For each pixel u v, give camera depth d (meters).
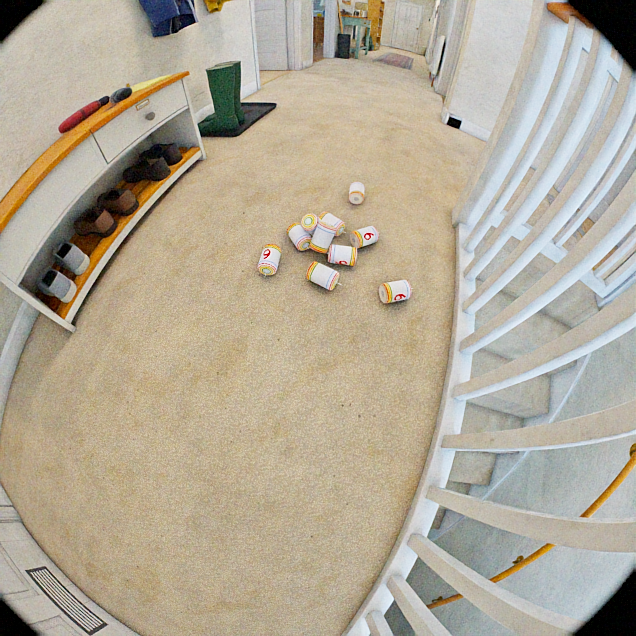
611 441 0.413
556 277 0.272
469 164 1.047
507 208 0.906
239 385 0.593
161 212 0.851
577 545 0.067
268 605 0.349
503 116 0.410
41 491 0.396
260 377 0.601
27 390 0.542
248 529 0.449
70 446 0.489
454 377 0.564
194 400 0.574
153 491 0.471
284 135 1.080
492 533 0.865
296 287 0.702
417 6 2.761
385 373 0.605
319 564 0.411
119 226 0.725
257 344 0.635
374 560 0.410
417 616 0.196
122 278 0.725
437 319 0.664
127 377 0.591
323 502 0.481
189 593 0.346
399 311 0.673
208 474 0.502
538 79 0.226
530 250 0.369
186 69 0.836
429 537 1.395
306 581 0.388
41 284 0.544
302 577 0.394
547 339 0.859
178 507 0.460
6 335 0.520
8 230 0.303
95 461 0.484
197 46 0.768
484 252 0.570
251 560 0.412
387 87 1.628
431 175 0.958
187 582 0.363
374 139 1.079
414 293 0.697
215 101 0.919
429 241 0.782
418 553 0.339
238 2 0.678
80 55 0.282
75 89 0.392
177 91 0.630
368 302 0.684
